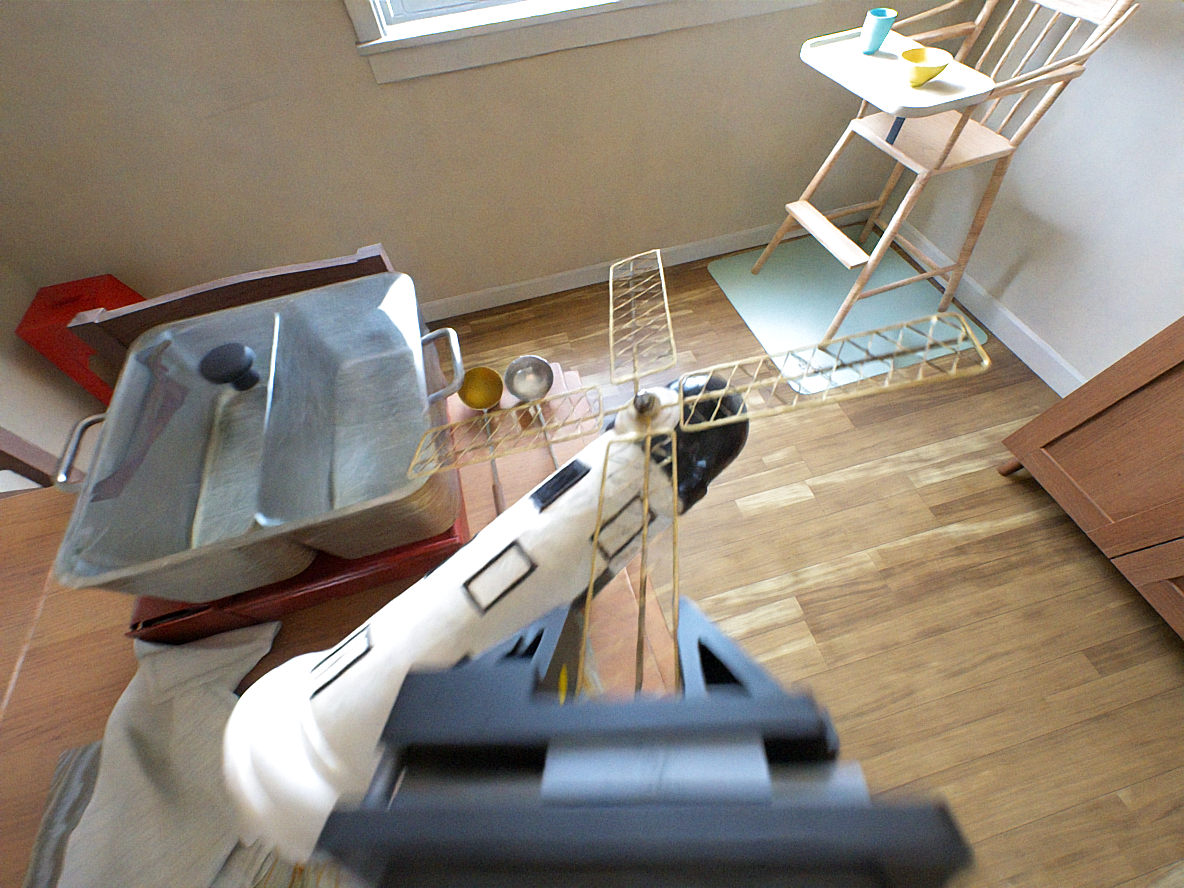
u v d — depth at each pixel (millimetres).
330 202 1377
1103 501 1061
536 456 587
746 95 1438
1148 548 996
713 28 1266
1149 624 1107
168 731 444
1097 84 1201
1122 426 990
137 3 958
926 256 1790
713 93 1408
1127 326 1269
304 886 379
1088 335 1360
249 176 1267
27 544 566
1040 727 1013
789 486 1357
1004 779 970
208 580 367
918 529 1265
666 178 1600
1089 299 1335
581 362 1667
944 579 1191
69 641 500
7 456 645
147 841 375
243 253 1433
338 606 502
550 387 616
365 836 74
